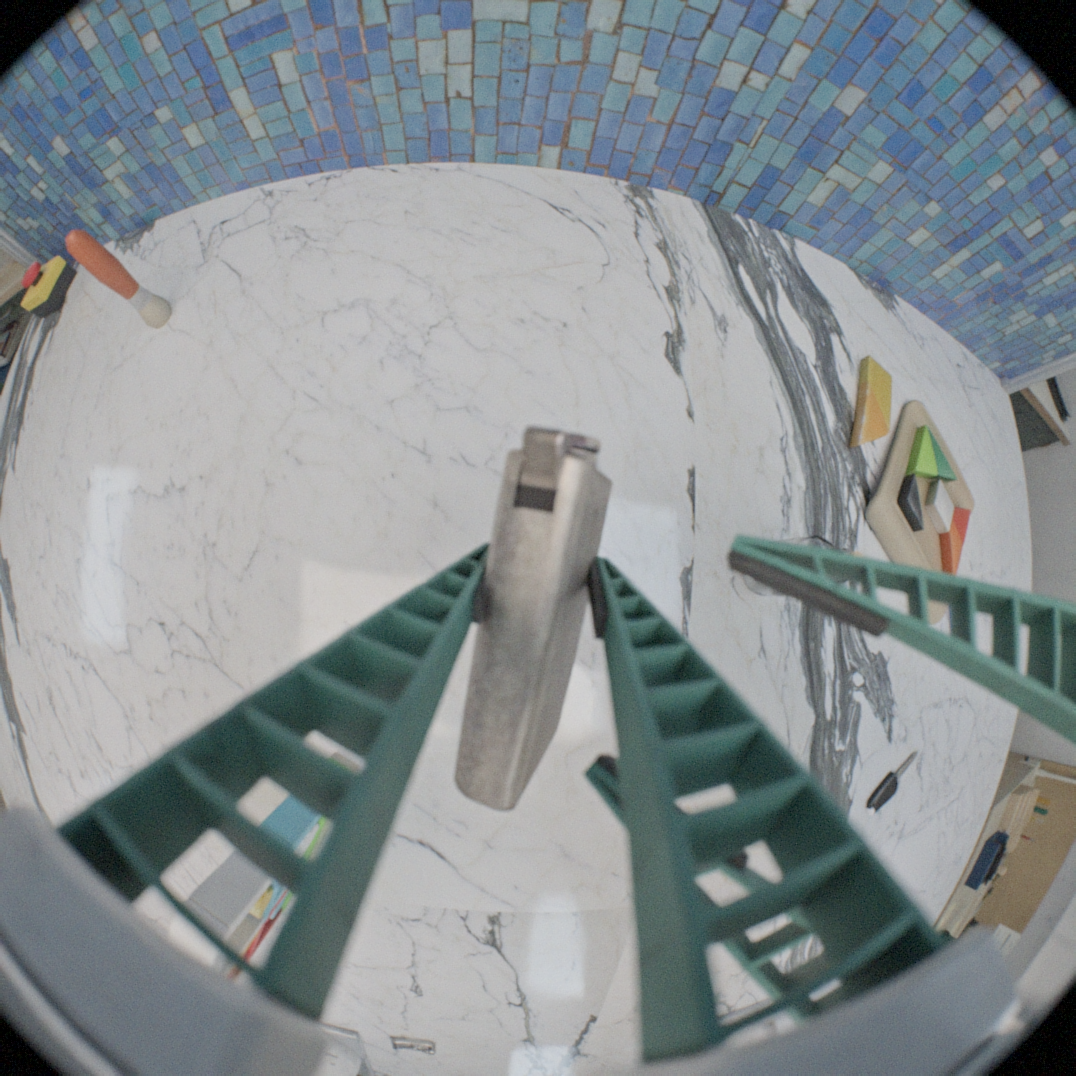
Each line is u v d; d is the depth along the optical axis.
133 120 0.108
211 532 0.254
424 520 0.266
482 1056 0.219
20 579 0.224
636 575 0.273
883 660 0.286
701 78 0.161
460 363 0.277
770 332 0.301
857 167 0.186
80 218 0.188
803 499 0.289
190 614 0.247
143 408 0.255
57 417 0.243
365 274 0.278
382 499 0.265
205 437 0.258
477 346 0.279
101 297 0.256
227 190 0.270
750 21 0.085
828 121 0.153
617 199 0.303
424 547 0.265
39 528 0.233
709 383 0.290
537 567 0.071
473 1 0.107
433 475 0.269
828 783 0.273
